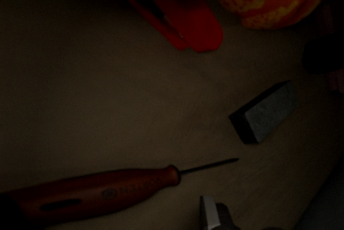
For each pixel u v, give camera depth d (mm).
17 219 118
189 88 198
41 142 136
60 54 143
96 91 149
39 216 120
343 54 303
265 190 285
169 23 170
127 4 165
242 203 254
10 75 134
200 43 173
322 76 401
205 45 173
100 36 153
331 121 437
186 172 184
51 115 138
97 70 150
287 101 275
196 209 208
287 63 315
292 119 329
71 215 127
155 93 175
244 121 225
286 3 196
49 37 142
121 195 137
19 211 118
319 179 404
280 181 310
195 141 205
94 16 153
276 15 206
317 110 390
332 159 447
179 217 194
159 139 179
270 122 250
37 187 123
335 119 452
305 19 349
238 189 248
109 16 158
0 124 131
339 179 431
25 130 134
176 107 189
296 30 330
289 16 209
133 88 163
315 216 361
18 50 136
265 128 244
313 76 375
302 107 350
